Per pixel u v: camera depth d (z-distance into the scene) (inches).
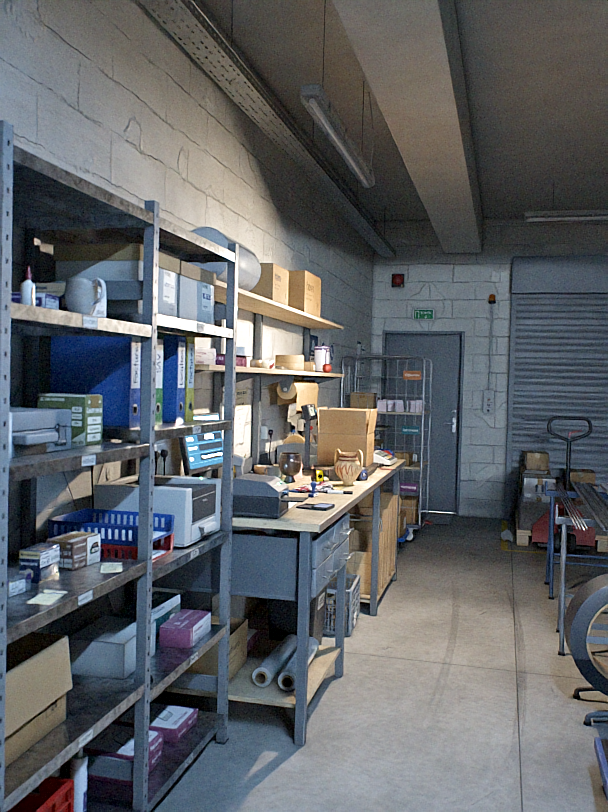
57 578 86.80
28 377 99.56
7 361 67.70
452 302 347.63
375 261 355.63
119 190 123.21
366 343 346.02
